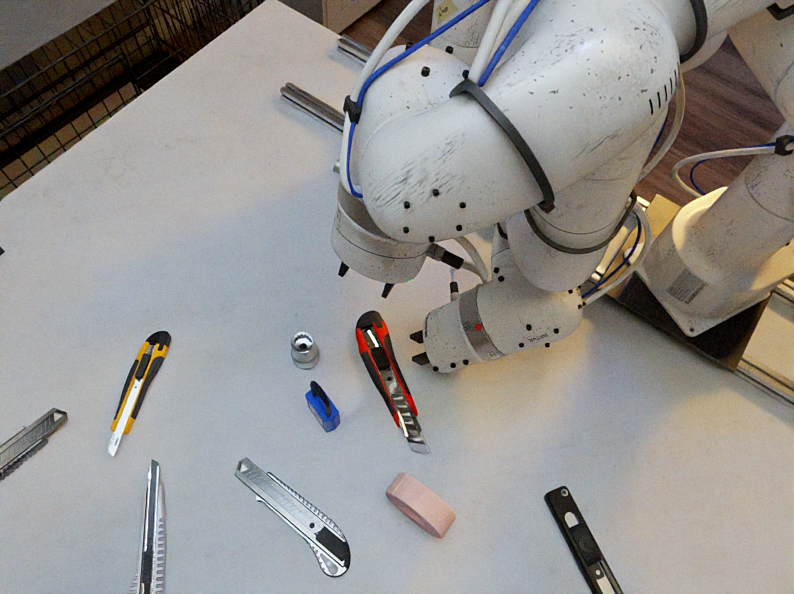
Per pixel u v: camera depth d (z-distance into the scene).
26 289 0.689
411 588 0.565
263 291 0.702
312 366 0.659
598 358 0.683
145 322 0.677
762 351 0.697
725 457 0.637
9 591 0.549
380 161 0.300
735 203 0.568
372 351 0.660
